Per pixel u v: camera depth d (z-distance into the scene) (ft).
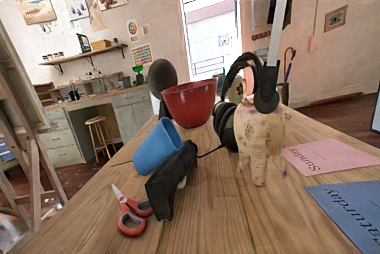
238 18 8.668
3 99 3.845
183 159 1.105
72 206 1.294
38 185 4.045
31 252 1.002
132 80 9.897
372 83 8.858
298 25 8.373
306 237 0.716
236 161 1.331
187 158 1.149
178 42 9.062
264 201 0.921
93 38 9.406
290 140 1.432
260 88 0.748
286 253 0.676
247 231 0.788
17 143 4.288
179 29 8.871
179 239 0.829
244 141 0.904
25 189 7.977
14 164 9.716
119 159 1.863
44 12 9.213
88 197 1.350
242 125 0.881
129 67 9.689
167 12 8.689
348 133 6.093
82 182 7.252
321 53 8.650
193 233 0.842
